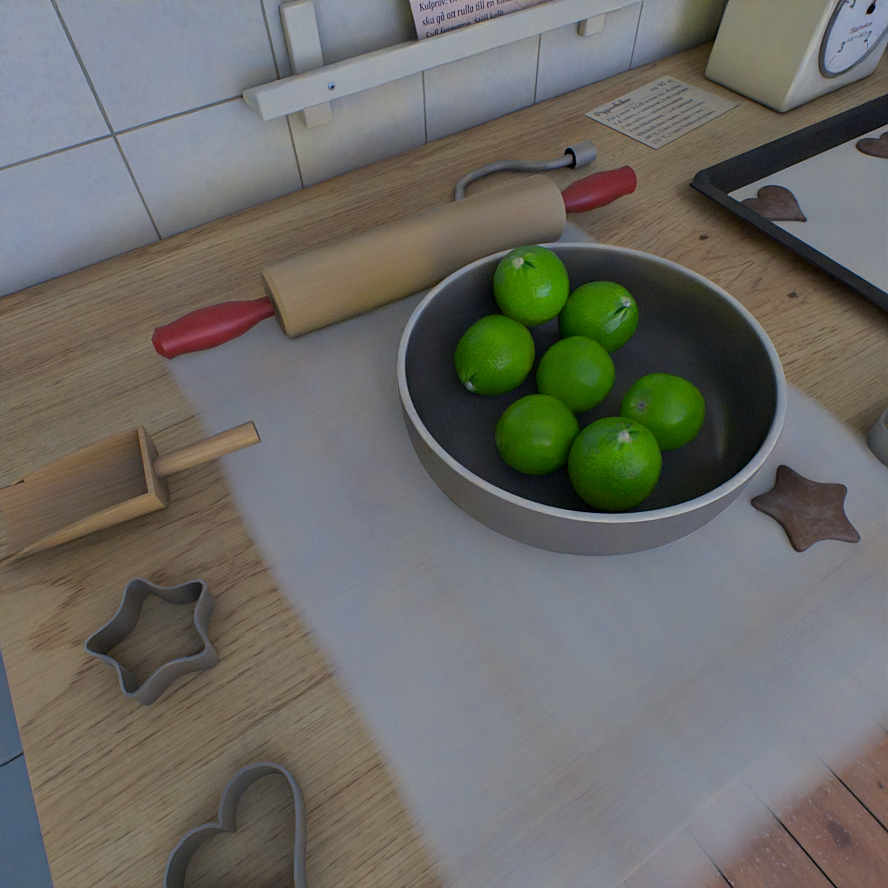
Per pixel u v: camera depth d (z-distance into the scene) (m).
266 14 0.525
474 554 0.391
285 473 0.433
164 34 0.495
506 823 0.305
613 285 0.440
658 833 0.301
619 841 0.299
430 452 0.361
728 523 0.399
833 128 0.659
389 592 0.378
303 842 0.298
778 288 0.532
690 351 0.464
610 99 0.742
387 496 0.420
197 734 0.334
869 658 0.346
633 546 0.350
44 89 0.477
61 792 0.319
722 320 0.432
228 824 0.297
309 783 0.318
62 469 0.416
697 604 0.368
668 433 0.390
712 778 0.314
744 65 0.716
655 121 0.705
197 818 0.310
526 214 0.523
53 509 0.416
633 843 0.299
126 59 0.493
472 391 0.440
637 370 0.469
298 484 0.427
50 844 0.306
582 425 0.440
